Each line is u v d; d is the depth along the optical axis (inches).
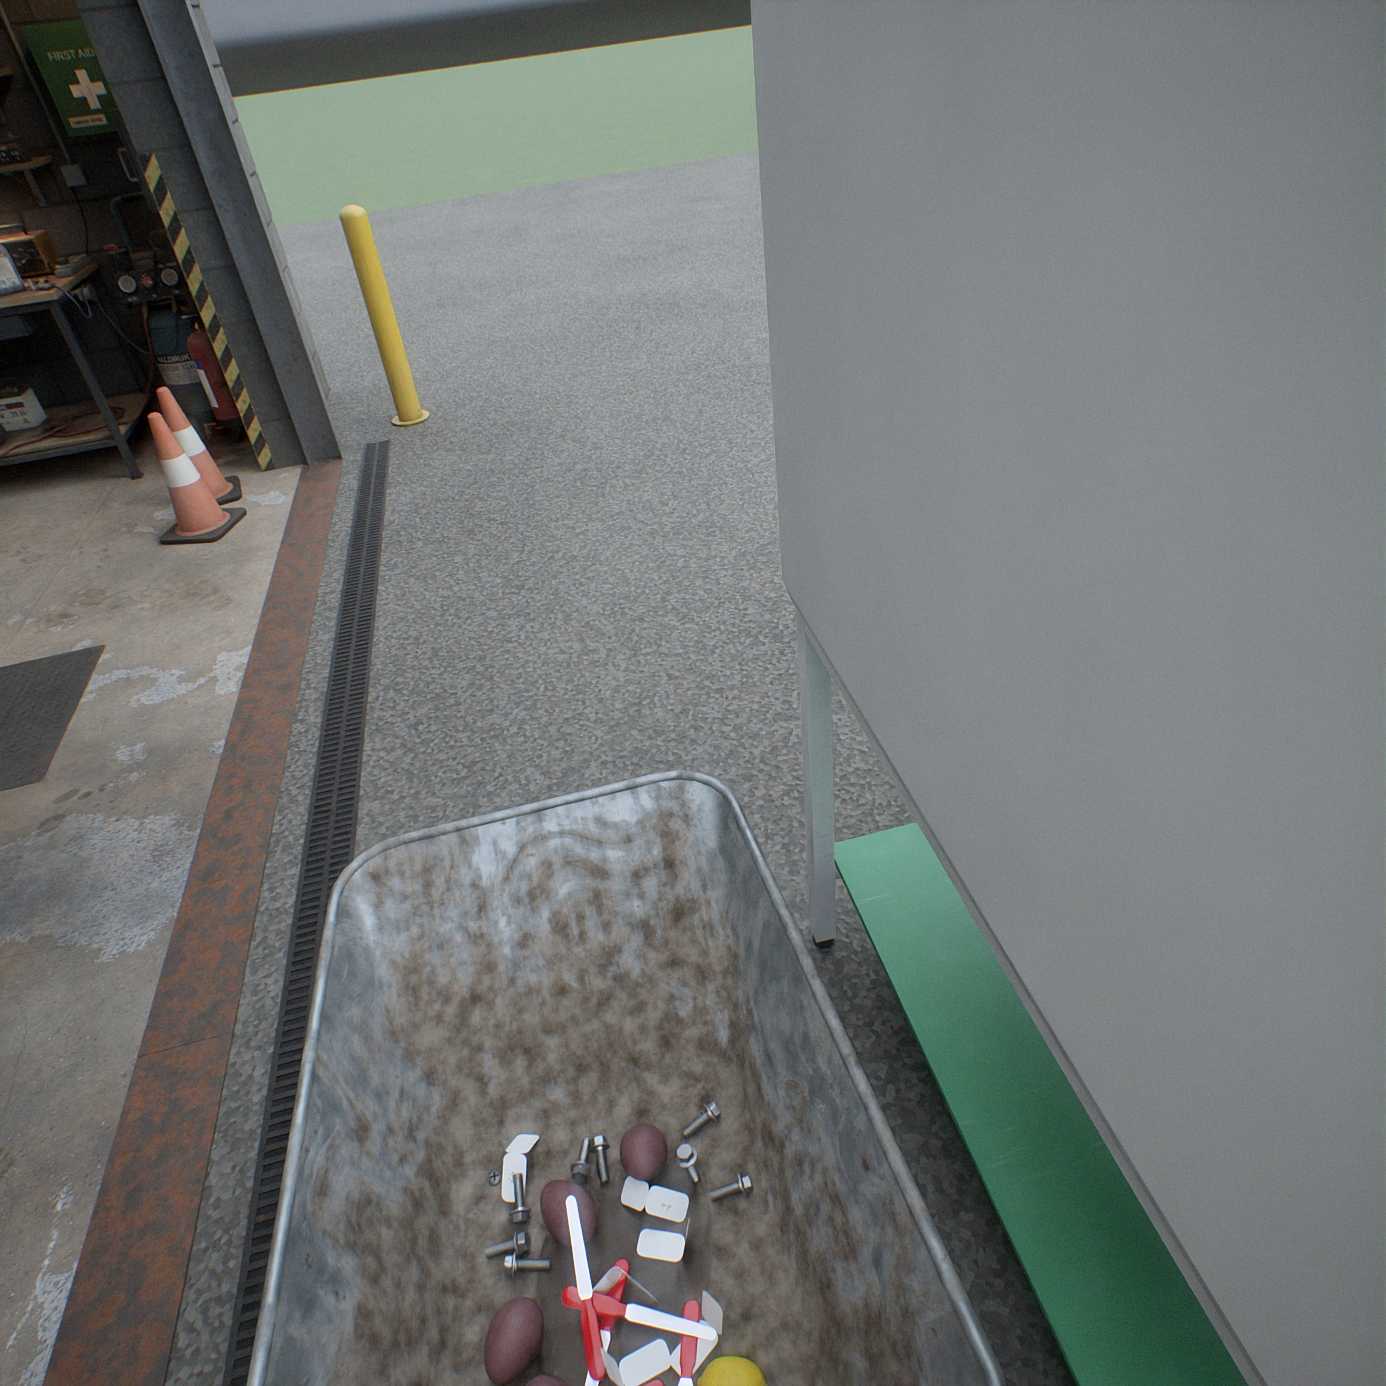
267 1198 60.62
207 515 141.96
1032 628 26.03
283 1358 32.36
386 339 164.07
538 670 105.05
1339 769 16.23
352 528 139.52
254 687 108.05
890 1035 65.21
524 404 174.63
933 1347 31.77
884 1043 64.77
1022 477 24.80
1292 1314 20.95
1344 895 16.74
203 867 85.33
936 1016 55.55
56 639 122.35
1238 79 15.28
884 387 32.87
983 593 28.62
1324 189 14.16
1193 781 20.33
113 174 160.61
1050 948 29.22
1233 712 18.60
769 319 45.31
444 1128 47.01
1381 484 14.25
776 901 44.79
